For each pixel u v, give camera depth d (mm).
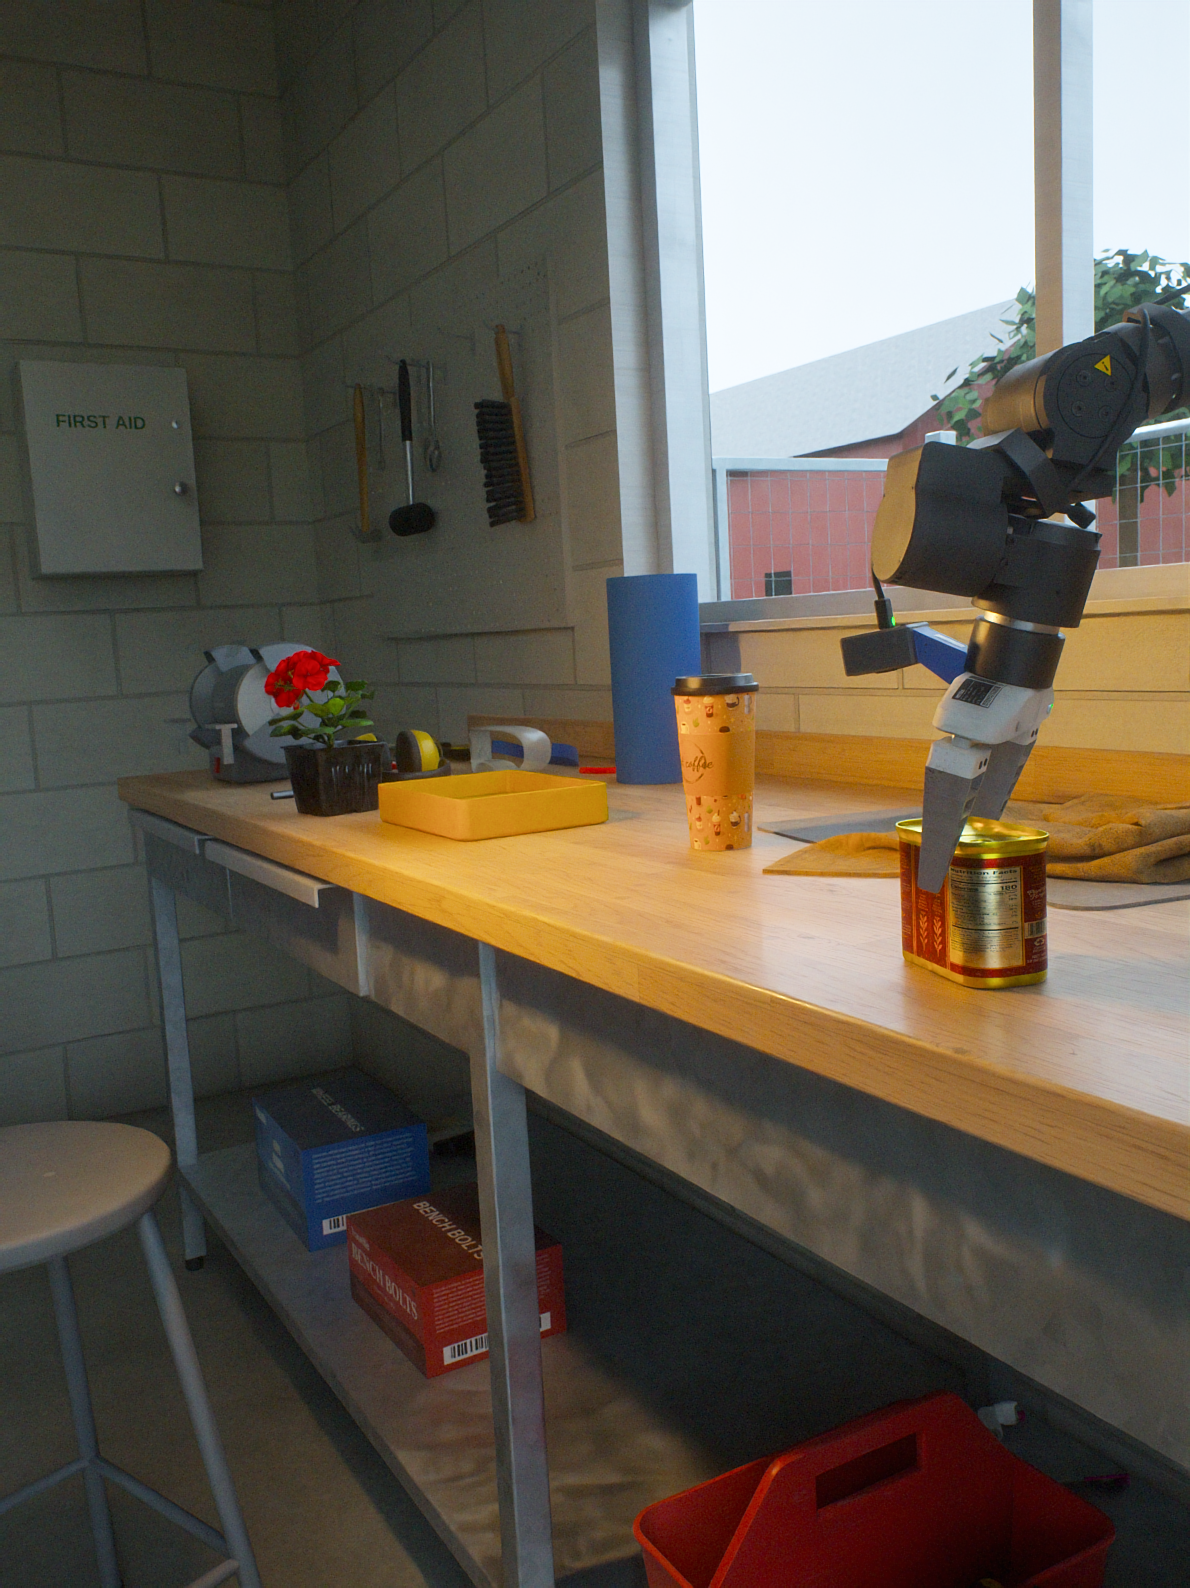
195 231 3277
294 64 3236
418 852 1364
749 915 985
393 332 2898
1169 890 979
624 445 2179
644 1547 1198
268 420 3395
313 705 1681
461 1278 1714
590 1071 1065
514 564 2492
